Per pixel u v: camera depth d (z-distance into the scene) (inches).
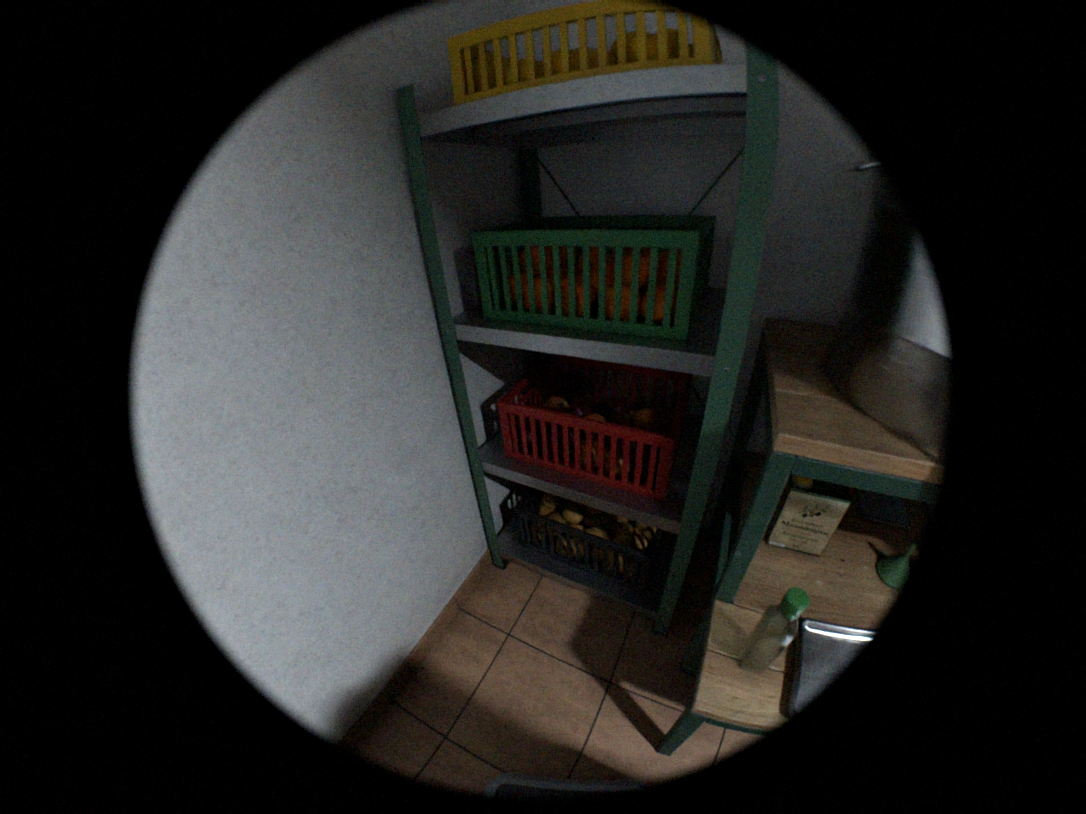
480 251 26.07
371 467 26.31
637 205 32.89
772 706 18.18
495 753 27.68
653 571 39.22
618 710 30.43
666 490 29.11
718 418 21.85
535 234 23.44
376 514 27.47
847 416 18.12
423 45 21.96
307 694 22.85
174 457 14.67
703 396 39.14
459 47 19.13
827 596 23.95
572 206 35.49
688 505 26.23
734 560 22.76
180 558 14.95
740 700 19.03
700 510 25.93
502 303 30.17
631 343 22.64
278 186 16.80
